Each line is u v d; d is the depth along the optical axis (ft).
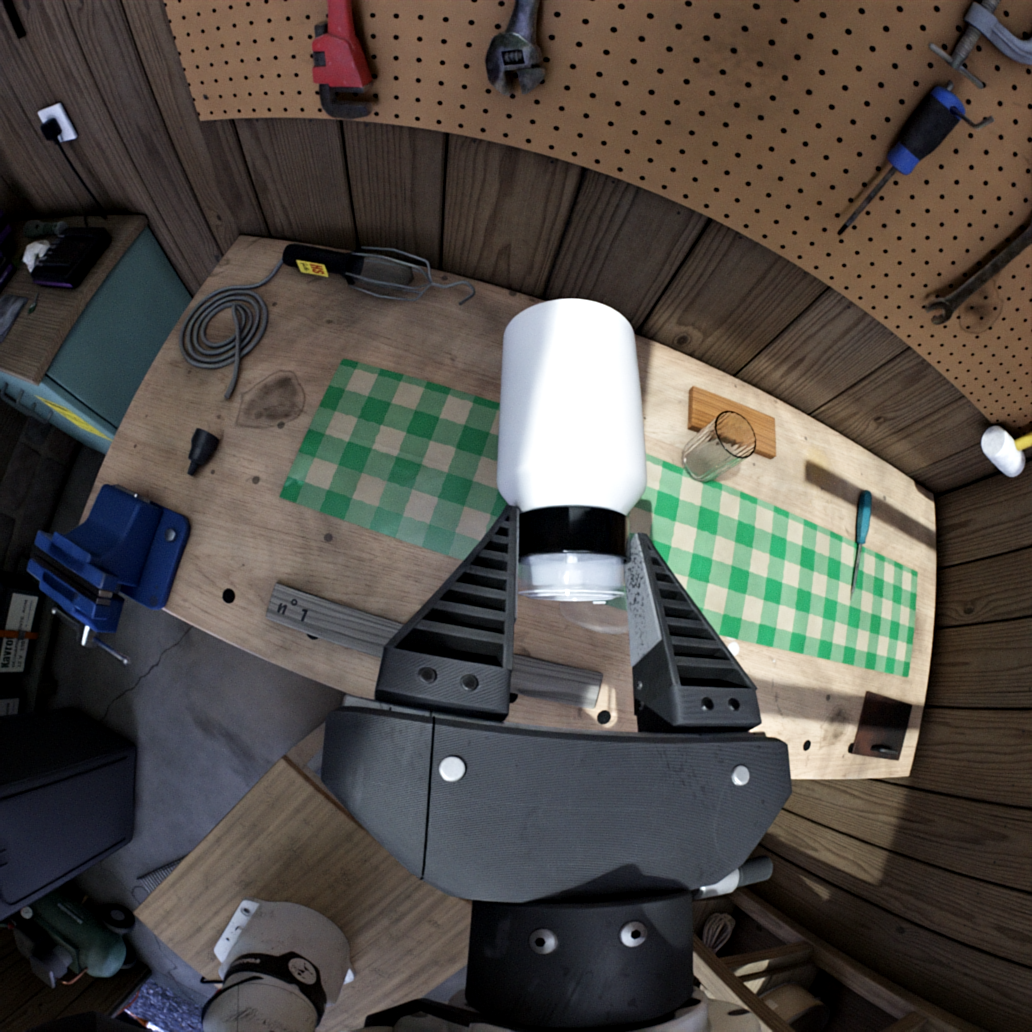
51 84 0.768
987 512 1.793
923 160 0.679
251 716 3.848
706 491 1.961
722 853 0.266
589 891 0.238
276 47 0.895
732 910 2.538
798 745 1.711
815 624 1.877
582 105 1.044
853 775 1.696
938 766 1.577
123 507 1.366
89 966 1.650
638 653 0.481
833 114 0.731
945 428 1.733
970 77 0.328
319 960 1.049
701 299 1.788
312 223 1.923
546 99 1.053
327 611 1.577
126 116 1.138
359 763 0.281
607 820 0.278
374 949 1.271
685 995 0.172
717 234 1.430
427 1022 0.194
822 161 0.897
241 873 1.286
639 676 0.471
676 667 0.415
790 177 1.010
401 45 0.915
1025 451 1.457
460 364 1.958
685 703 0.386
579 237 1.691
